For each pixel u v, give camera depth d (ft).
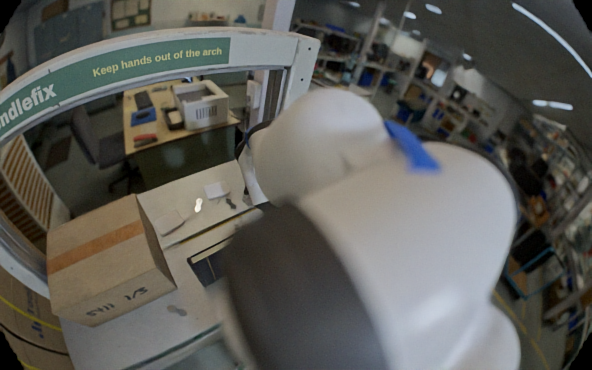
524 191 5.981
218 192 2.687
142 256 1.281
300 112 0.423
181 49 0.807
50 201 2.280
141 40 0.637
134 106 3.893
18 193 1.211
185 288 1.742
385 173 0.271
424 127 14.398
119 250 1.237
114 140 4.216
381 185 0.244
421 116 13.824
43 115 0.445
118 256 1.201
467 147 0.358
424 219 0.192
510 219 0.237
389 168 0.284
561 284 4.105
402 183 0.238
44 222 1.878
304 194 0.490
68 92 0.503
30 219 1.497
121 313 1.272
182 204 2.447
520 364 2.325
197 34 0.806
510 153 9.110
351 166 0.378
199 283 1.825
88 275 0.983
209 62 0.963
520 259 5.285
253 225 0.231
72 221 1.198
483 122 16.519
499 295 4.743
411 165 0.255
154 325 1.371
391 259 0.169
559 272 6.021
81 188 4.385
